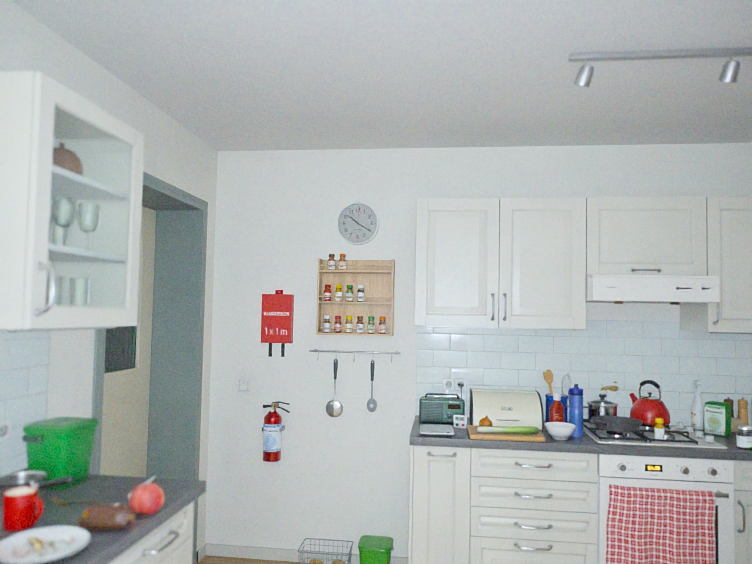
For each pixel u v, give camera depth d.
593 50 2.155
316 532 3.423
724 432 2.923
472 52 2.191
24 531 1.513
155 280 3.400
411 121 2.986
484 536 2.747
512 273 3.023
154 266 3.405
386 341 3.428
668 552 2.560
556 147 3.364
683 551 2.545
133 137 1.993
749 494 2.616
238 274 3.558
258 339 3.523
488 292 3.025
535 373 3.317
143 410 3.303
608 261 2.967
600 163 3.330
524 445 2.706
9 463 1.905
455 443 2.744
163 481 1.977
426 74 2.399
